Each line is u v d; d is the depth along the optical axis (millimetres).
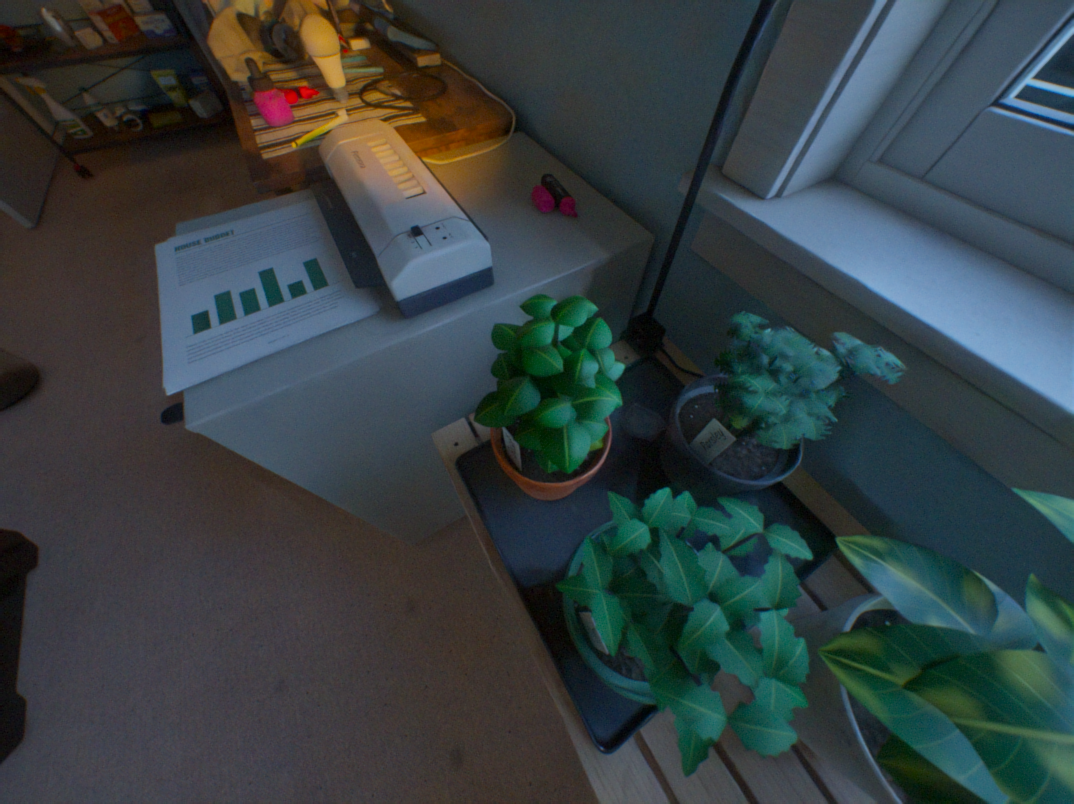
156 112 2137
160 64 2118
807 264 311
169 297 420
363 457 521
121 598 885
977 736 147
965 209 304
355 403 428
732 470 322
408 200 407
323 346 386
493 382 551
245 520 982
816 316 354
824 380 236
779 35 285
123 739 746
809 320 362
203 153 2146
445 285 390
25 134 1952
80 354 1309
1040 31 248
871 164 342
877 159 339
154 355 1303
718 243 414
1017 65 260
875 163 341
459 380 501
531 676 792
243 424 367
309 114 663
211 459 1081
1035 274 287
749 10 308
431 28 857
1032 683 147
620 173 521
